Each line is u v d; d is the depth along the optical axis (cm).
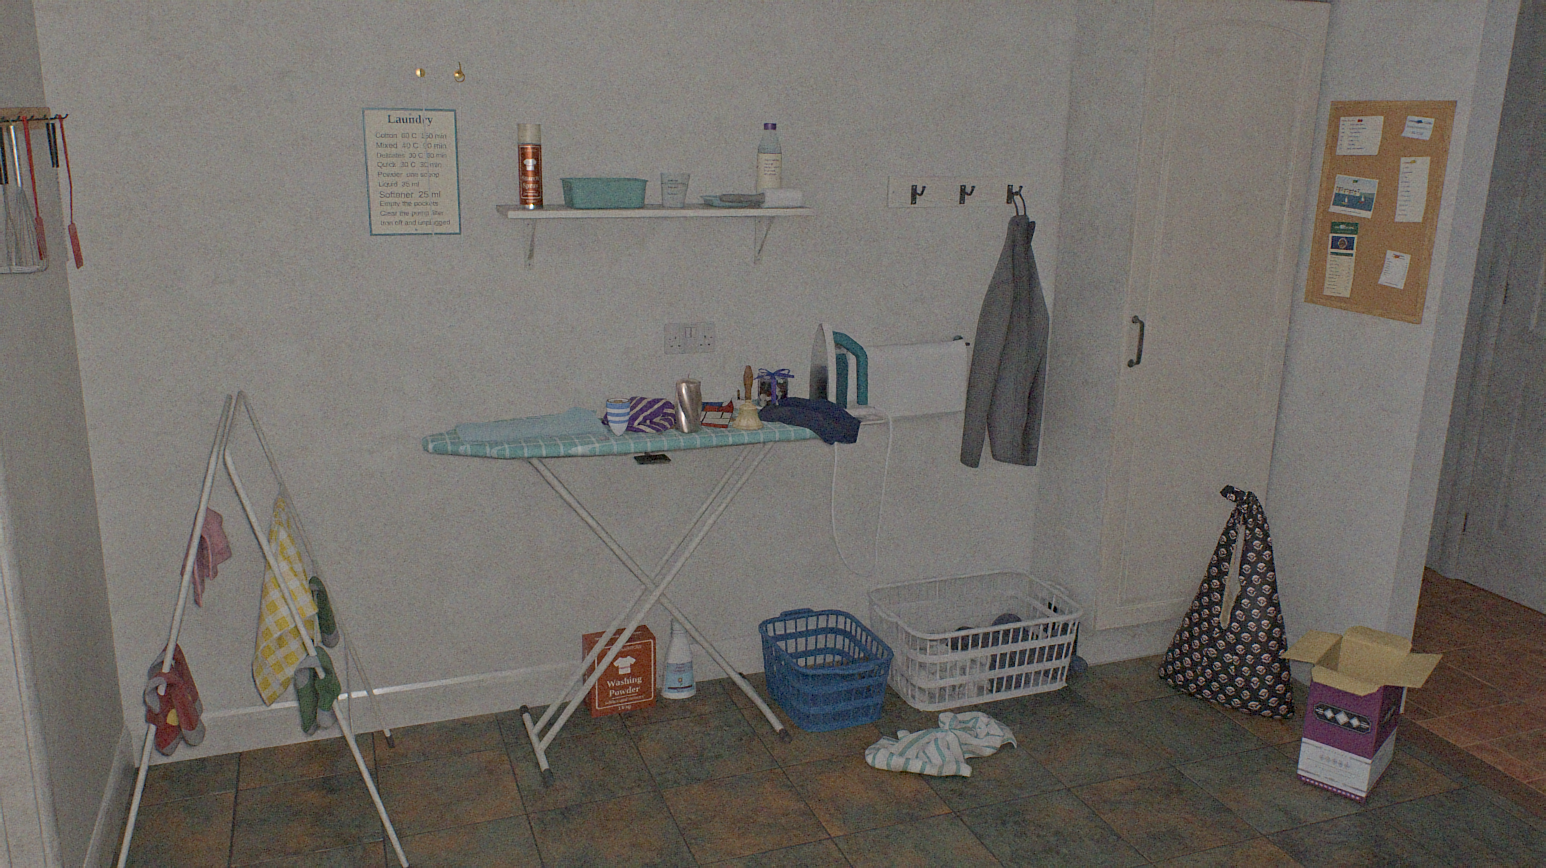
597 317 321.3
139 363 284.4
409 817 286.5
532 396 320.2
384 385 305.8
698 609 353.6
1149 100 323.1
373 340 302.1
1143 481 354.3
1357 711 297.4
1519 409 424.1
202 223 281.9
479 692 333.8
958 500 377.1
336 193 290.7
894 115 337.6
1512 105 417.8
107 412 284.5
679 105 315.3
